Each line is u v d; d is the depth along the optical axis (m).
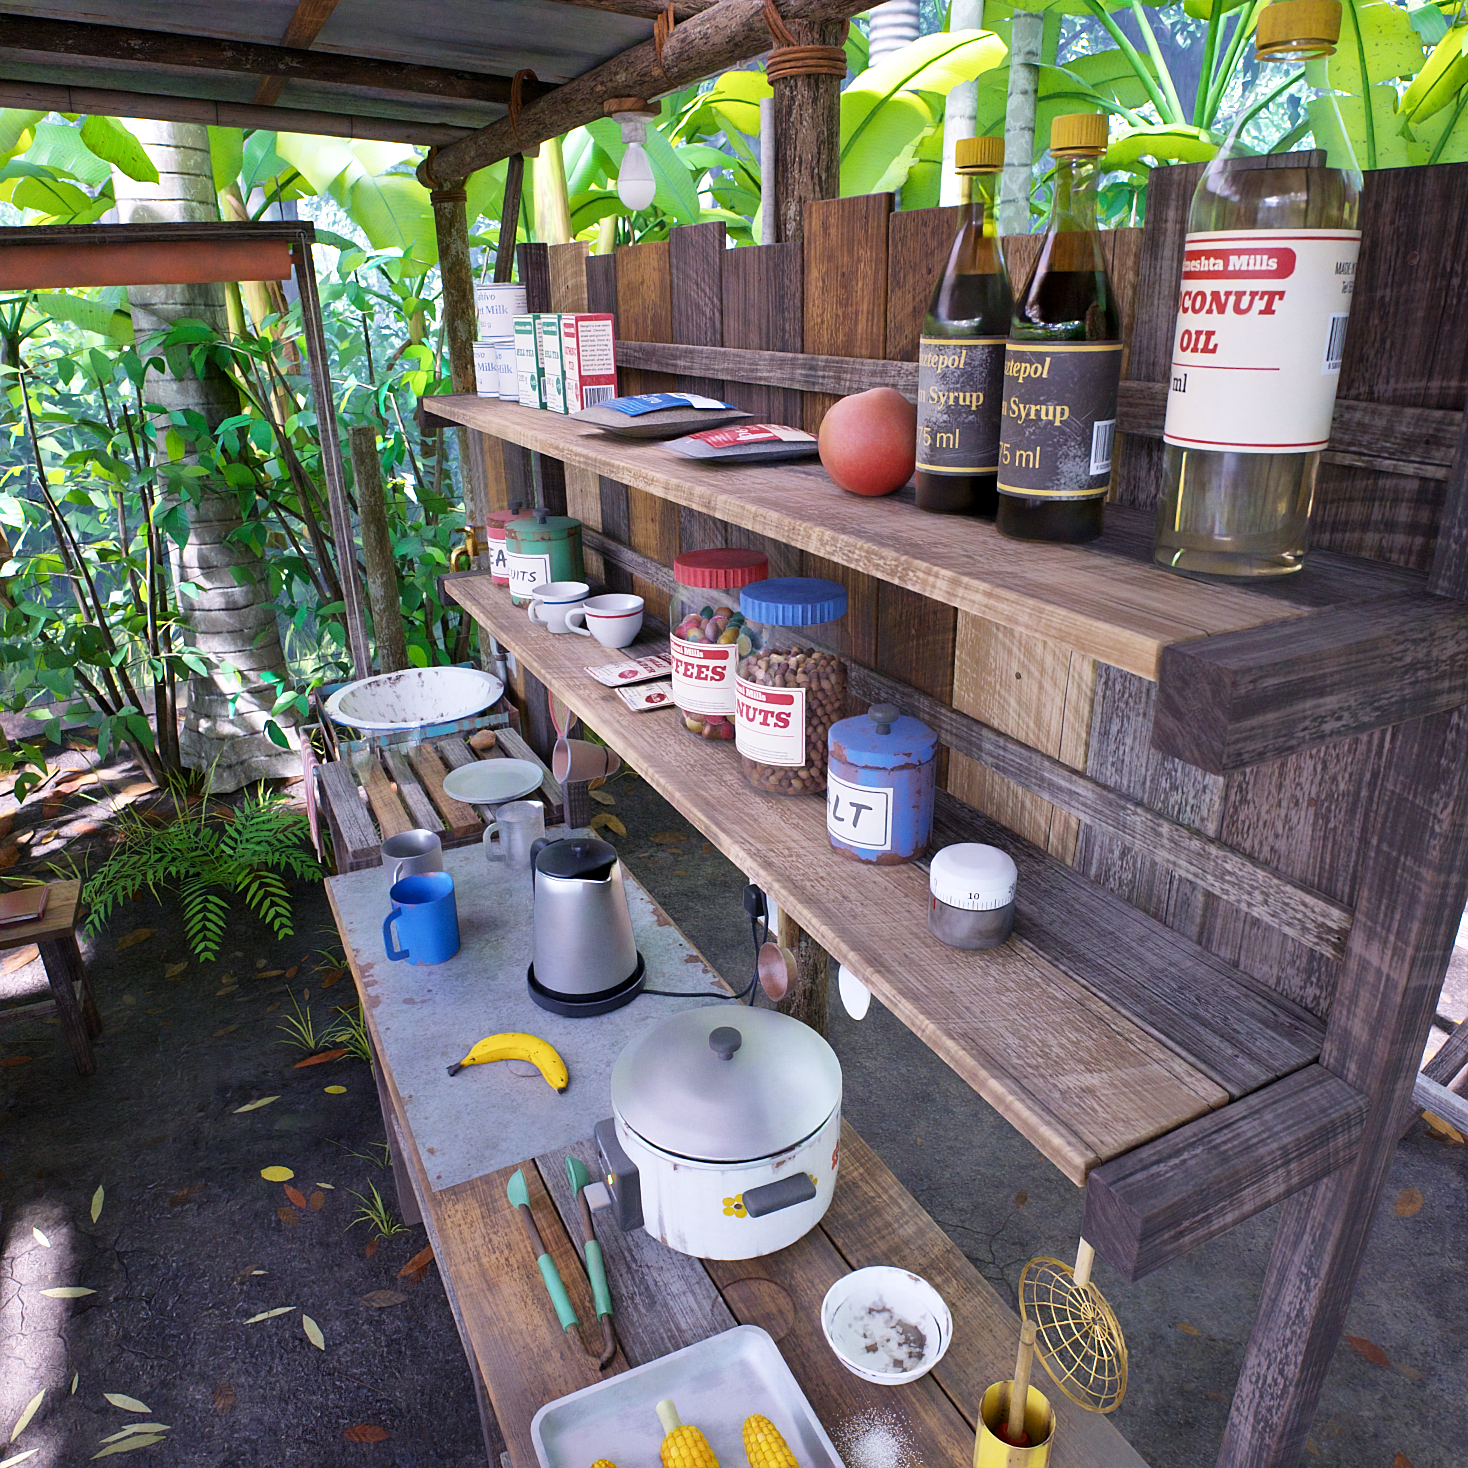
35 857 3.527
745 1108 1.135
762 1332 1.063
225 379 3.572
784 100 1.203
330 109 2.605
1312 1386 0.745
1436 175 0.544
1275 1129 0.613
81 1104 2.593
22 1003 2.978
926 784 0.893
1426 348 0.567
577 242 1.635
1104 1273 2.089
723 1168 1.099
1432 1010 0.629
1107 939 0.797
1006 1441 0.922
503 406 1.572
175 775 3.919
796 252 1.100
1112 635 0.503
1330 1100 0.633
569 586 1.581
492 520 1.761
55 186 4.409
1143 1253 0.569
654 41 1.469
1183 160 3.942
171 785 3.664
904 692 1.055
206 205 3.397
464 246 2.685
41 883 3.310
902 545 0.667
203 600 3.741
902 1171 2.354
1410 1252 2.103
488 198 5.490
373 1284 2.104
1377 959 0.616
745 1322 1.106
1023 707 0.920
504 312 1.628
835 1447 0.980
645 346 1.451
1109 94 5.982
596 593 1.748
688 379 1.381
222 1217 2.264
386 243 4.625
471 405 1.601
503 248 2.462
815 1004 1.652
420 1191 1.936
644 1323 1.107
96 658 3.449
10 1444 1.792
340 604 3.473
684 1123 1.124
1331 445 0.614
